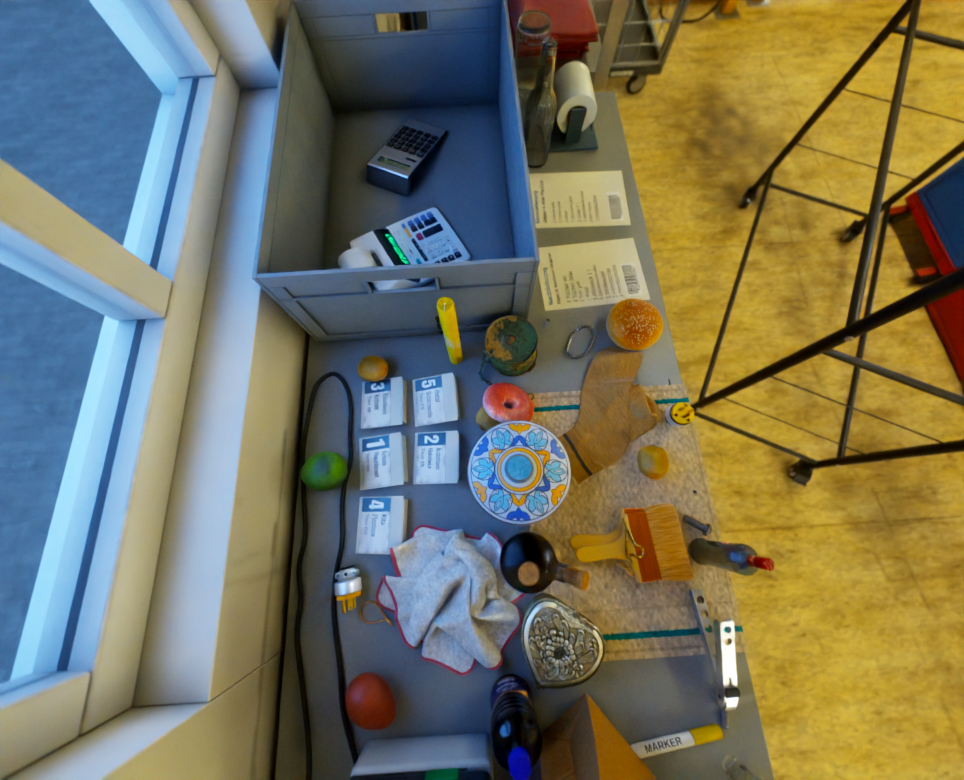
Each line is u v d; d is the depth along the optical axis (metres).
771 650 1.299
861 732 1.228
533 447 0.579
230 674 0.476
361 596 0.602
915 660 1.284
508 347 0.648
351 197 0.821
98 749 0.358
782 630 1.316
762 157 1.940
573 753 0.477
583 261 0.780
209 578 0.476
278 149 0.610
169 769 0.381
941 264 1.599
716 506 1.440
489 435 0.599
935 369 1.589
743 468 1.481
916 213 1.676
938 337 1.631
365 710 0.508
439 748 0.509
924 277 1.660
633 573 0.594
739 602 1.343
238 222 0.638
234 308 0.590
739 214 1.837
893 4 2.272
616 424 0.670
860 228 1.710
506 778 0.531
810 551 1.389
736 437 1.517
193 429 0.533
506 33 0.675
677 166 1.930
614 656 0.570
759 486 1.460
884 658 1.287
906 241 1.777
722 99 2.063
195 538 0.490
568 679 0.526
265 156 0.681
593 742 0.454
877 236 1.788
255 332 0.579
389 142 0.834
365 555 0.620
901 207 1.728
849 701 1.253
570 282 0.766
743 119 2.018
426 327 0.705
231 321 0.583
